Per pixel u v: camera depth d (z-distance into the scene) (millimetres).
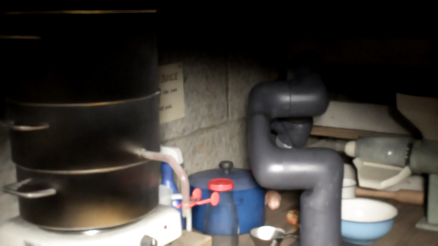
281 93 1262
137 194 998
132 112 963
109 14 914
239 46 1858
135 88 963
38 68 916
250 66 1922
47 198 960
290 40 1955
